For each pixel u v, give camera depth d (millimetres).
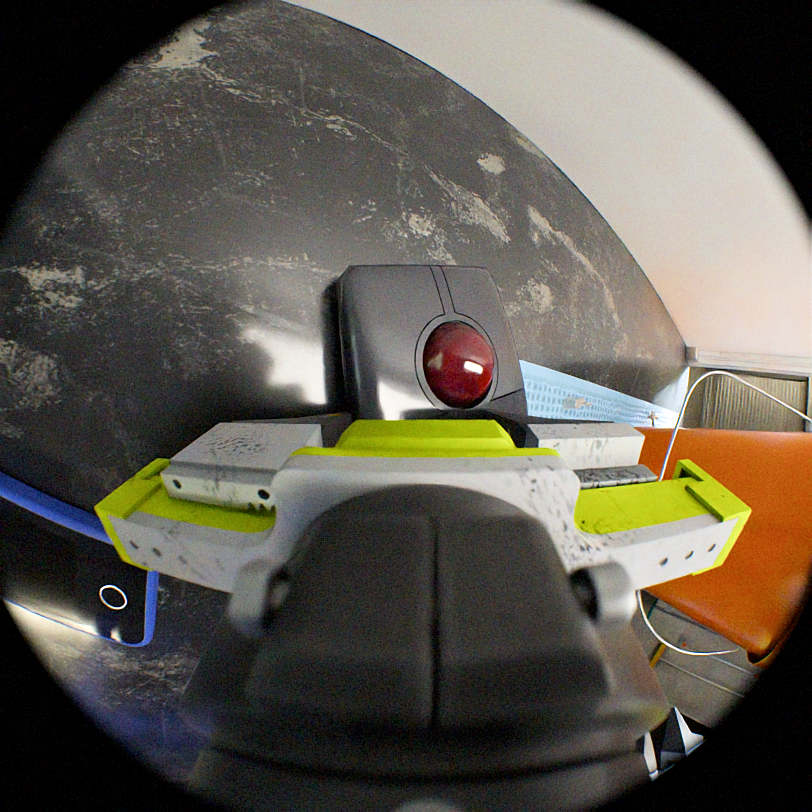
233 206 115
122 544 63
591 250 262
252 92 103
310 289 141
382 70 134
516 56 123
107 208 83
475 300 154
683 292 341
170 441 116
